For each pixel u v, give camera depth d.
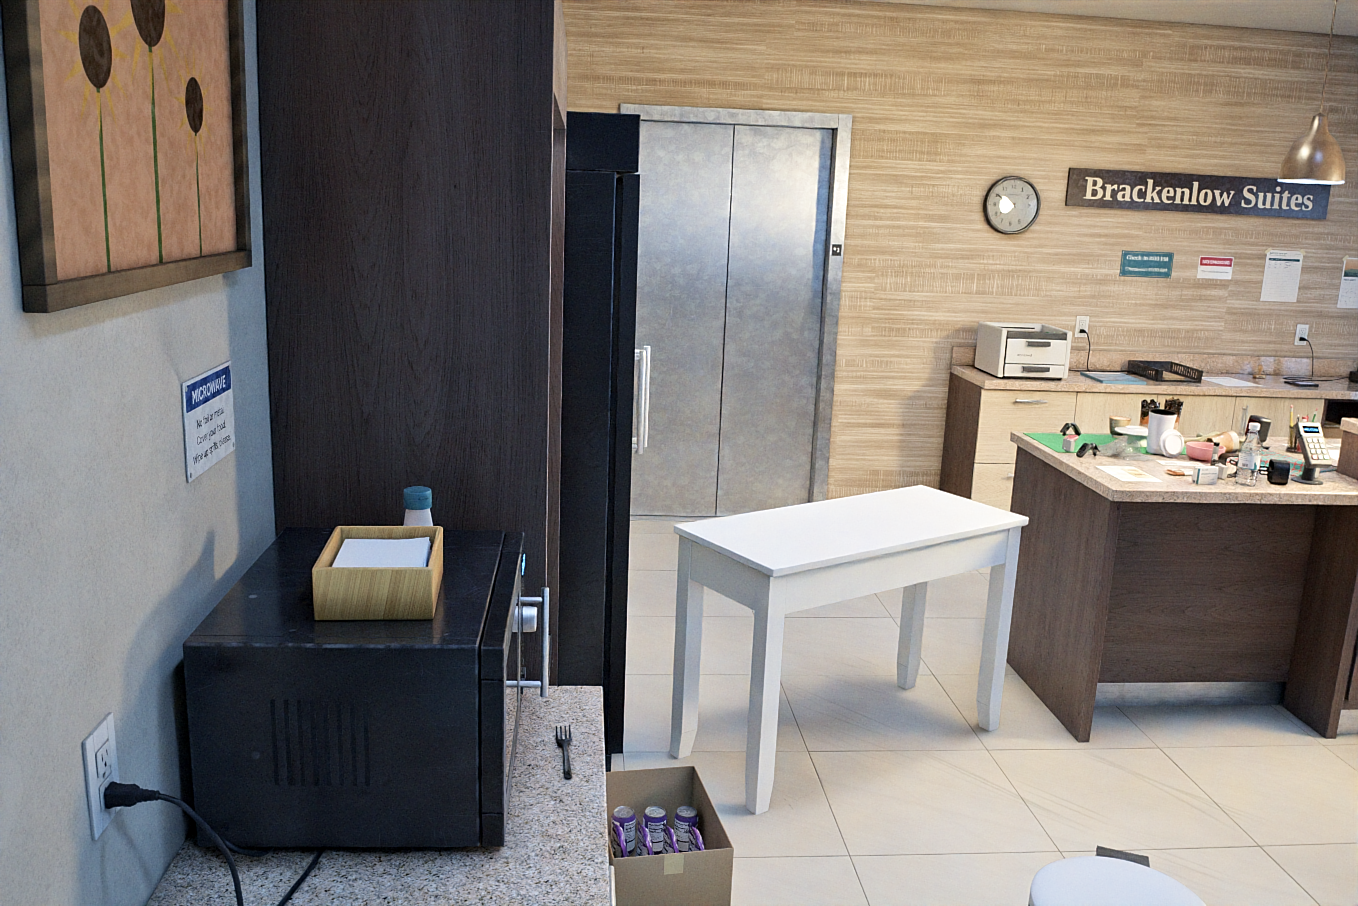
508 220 1.790
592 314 3.068
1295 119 5.978
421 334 1.820
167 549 1.381
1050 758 3.681
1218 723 3.971
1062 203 5.984
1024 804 3.385
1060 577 3.968
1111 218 6.023
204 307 1.500
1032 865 3.067
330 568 1.418
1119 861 2.031
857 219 5.918
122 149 1.191
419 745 1.396
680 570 3.470
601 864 1.433
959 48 5.759
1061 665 3.942
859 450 6.207
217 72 1.494
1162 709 4.072
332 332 1.808
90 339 1.148
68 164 1.065
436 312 1.814
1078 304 6.117
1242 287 6.168
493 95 1.745
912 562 3.446
